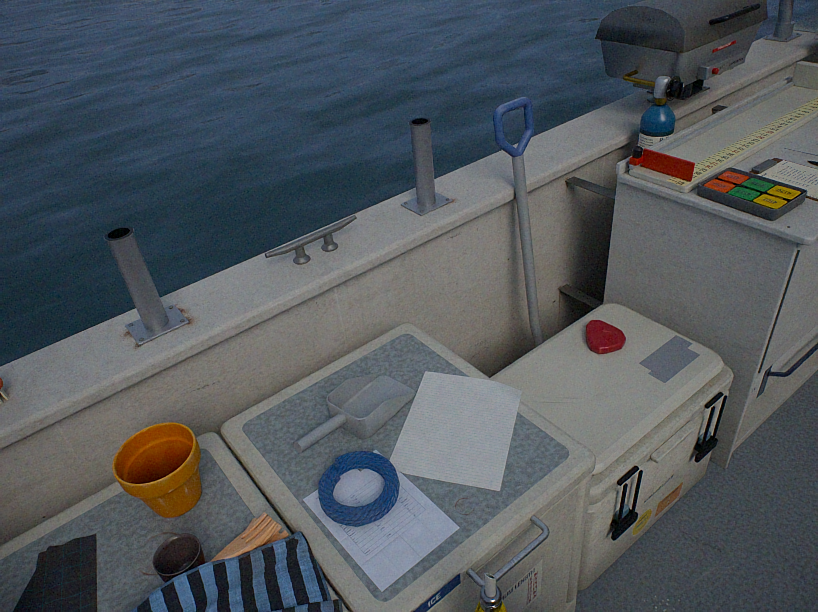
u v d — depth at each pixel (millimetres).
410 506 1103
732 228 1492
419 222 1604
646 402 1464
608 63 1992
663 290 1737
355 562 1026
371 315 1620
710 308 1640
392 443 1224
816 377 2104
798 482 1785
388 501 1084
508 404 1279
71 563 1065
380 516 1081
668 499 1678
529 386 1541
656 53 1839
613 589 1584
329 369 1419
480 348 1990
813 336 2025
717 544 1656
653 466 1485
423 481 1144
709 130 1812
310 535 1076
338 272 1454
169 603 935
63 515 1157
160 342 1292
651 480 1521
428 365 1398
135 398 1293
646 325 1687
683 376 1521
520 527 1075
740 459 1866
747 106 1901
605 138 1927
